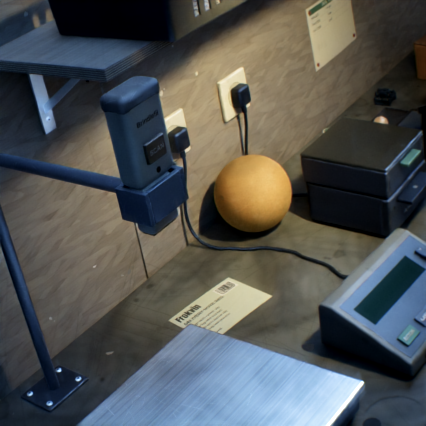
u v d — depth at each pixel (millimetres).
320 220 1586
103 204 1458
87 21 1149
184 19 1065
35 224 1357
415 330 1199
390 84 2058
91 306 1489
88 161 1412
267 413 1118
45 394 1352
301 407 1111
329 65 1906
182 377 1226
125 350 1411
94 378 1367
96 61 1070
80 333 1483
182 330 1322
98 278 1487
